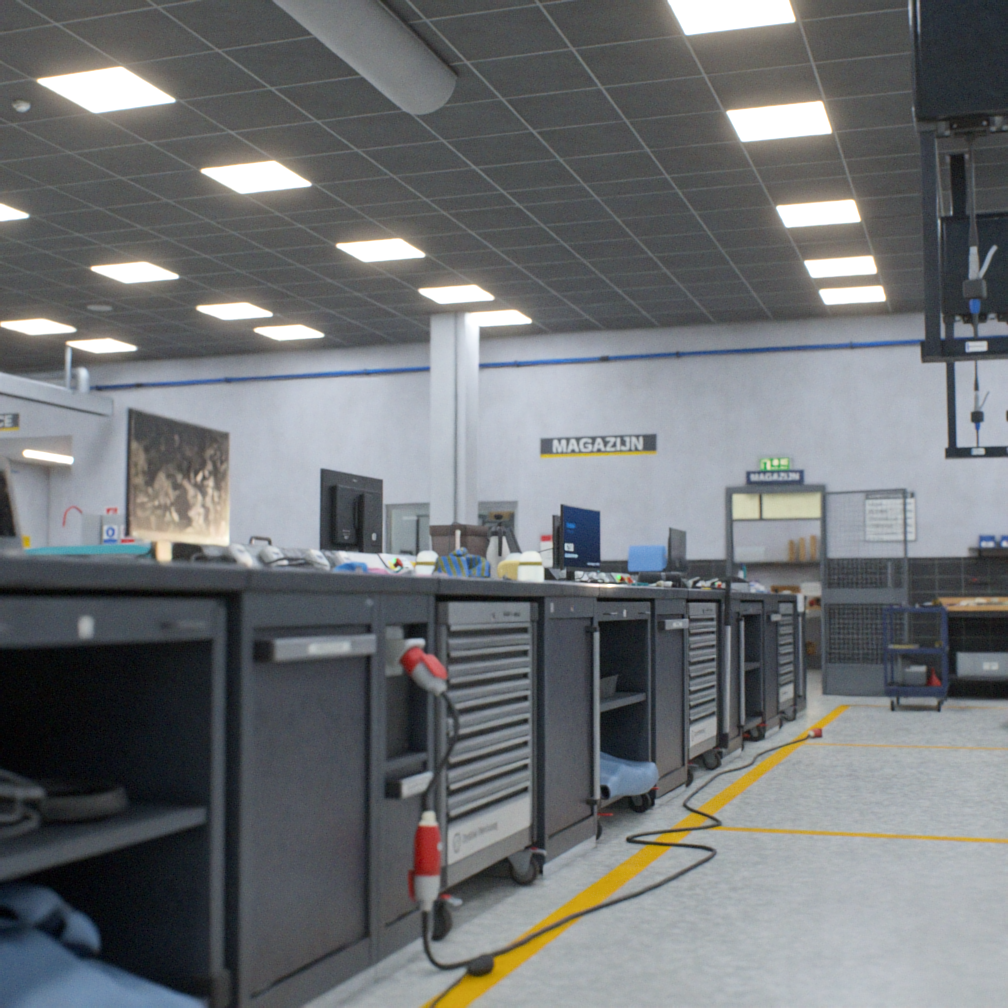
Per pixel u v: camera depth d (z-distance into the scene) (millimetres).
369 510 5745
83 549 12285
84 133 8885
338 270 12616
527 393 15603
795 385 14667
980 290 5431
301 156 9369
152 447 3607
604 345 15355
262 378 16576
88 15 7078
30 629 2219
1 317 14634
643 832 5635
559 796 4954
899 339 14356
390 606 3548
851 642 14315
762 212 10716
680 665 6974
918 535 14177
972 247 5475
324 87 8113
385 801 3489
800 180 9894
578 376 15427
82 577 2309
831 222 10956
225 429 16789
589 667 5364
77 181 9906
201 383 16934
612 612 5731
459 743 4032
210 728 2751
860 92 8164
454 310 14337
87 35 7332
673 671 6814
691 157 9394
